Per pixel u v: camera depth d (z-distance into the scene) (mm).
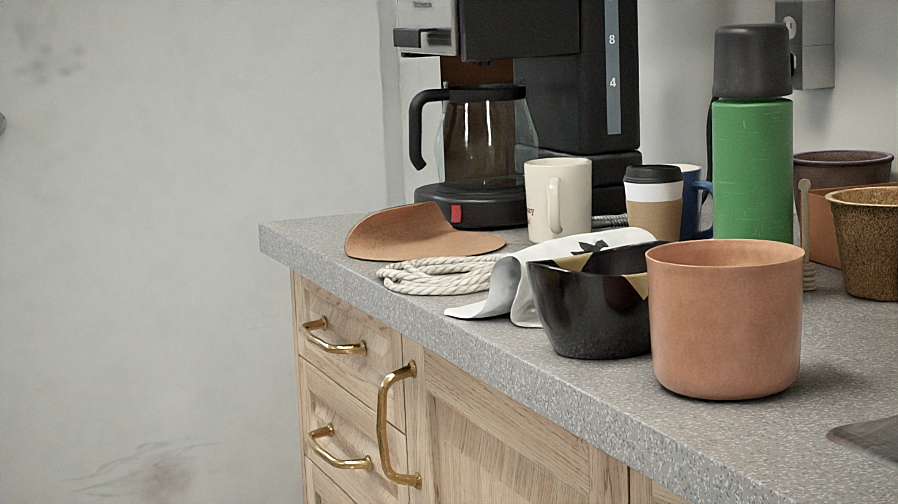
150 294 3397
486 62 2062
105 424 3407
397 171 3595
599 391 1229
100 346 3378
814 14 1910
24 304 3312
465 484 1618
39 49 3244
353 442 1987
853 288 1522
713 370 1169
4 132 3246
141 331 3402
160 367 3428
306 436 2033
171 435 3459
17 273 3298
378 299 1693
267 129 3426
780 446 1071
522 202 2011
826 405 1164
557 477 1404
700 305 1162
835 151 1855
